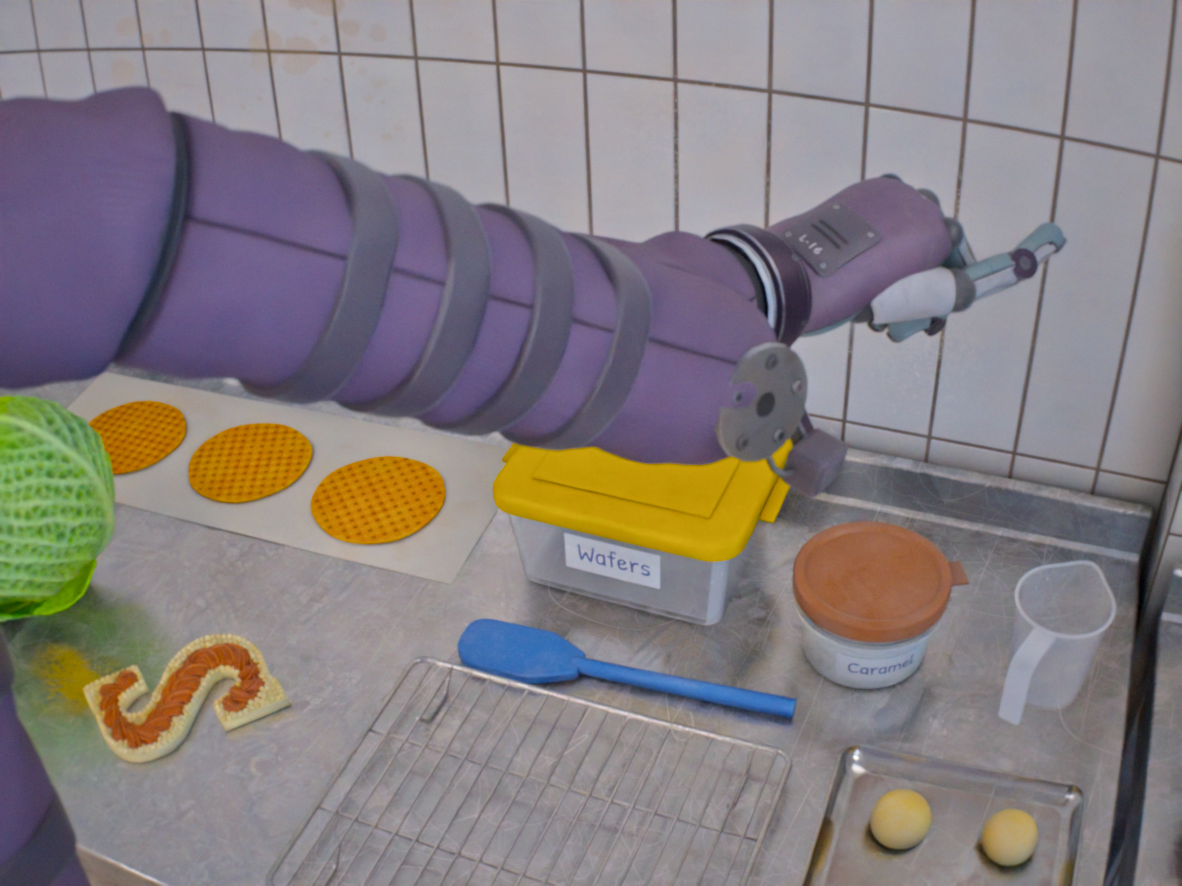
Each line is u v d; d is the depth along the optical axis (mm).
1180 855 841
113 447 1269
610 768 944
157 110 325
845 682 996
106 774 936
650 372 444
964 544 1127
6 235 285
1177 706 958
